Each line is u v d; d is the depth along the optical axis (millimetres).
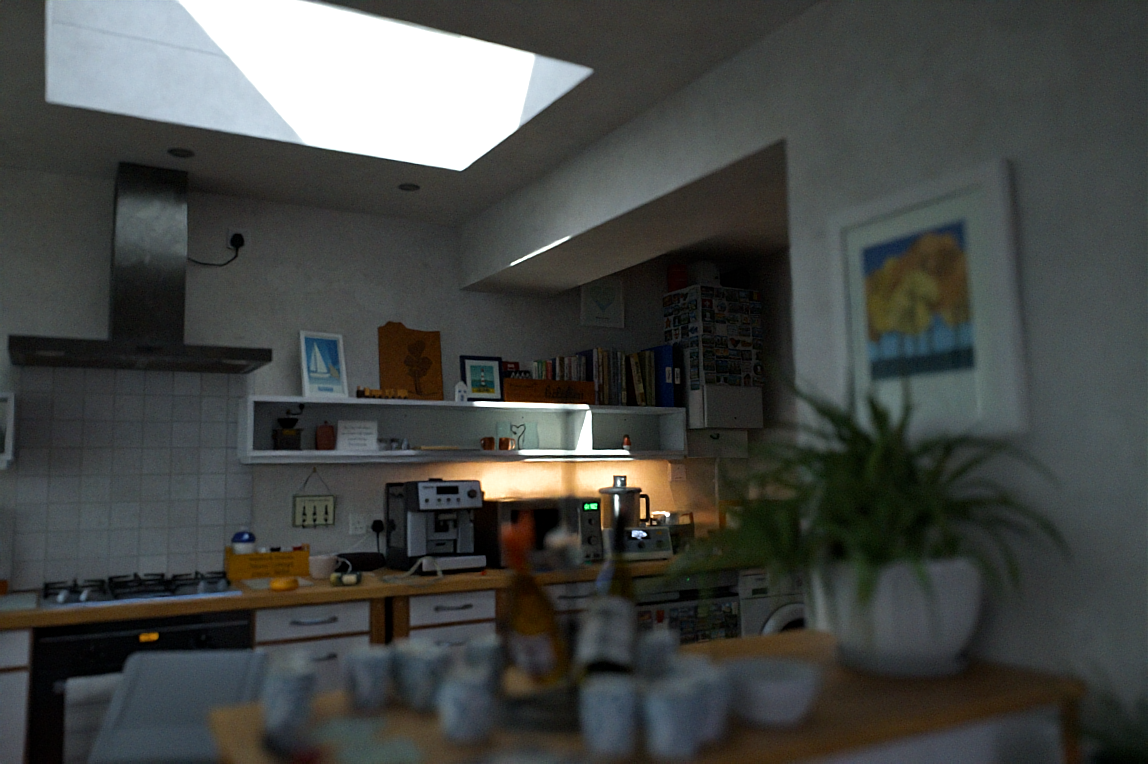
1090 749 1563
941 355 1829
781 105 2297
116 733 2068
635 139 2872
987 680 1574
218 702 2124
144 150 3096
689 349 4426
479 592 3297
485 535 3699
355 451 3548
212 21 2948
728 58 2481
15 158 3151
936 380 1838
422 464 3902
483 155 3199
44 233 3269
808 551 1635
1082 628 1583
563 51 2424
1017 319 1696
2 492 3127
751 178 2596
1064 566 1615
